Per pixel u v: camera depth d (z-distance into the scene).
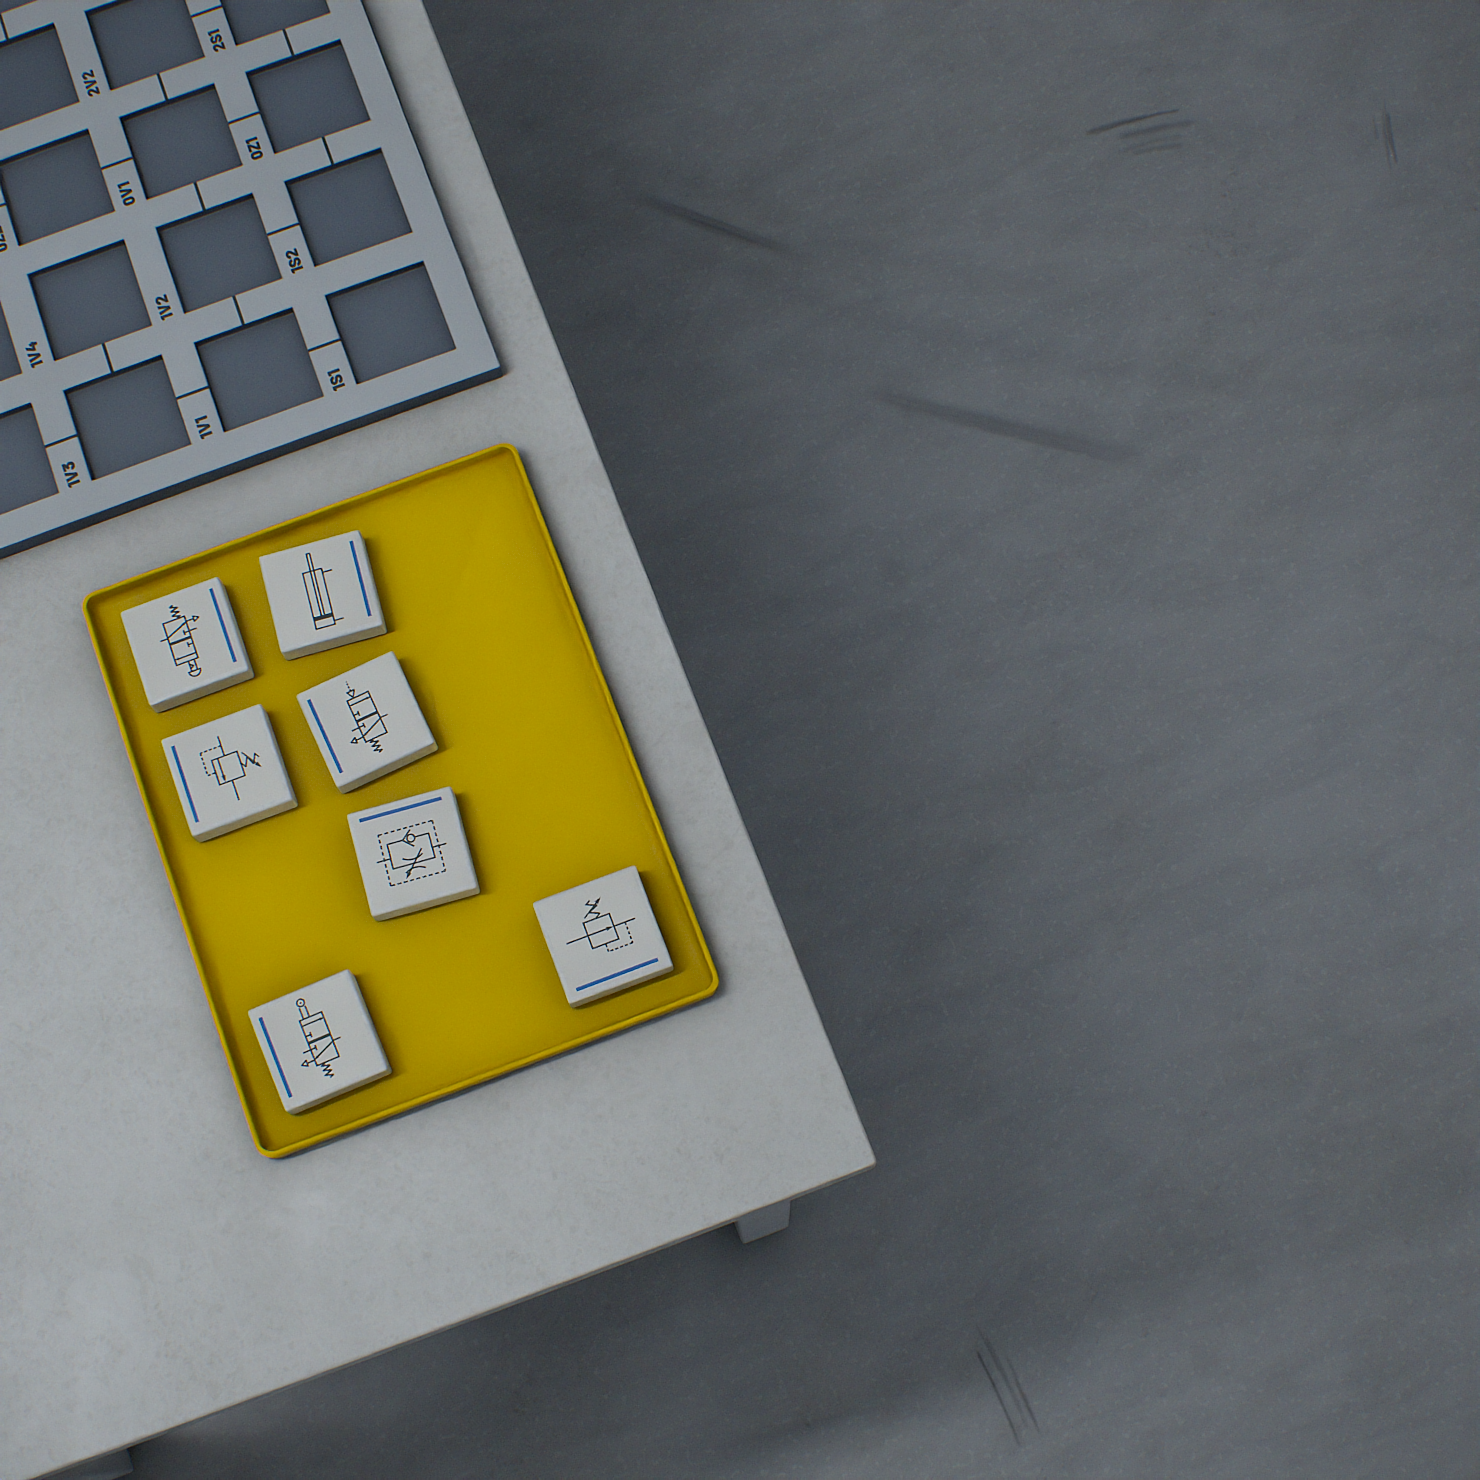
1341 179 2.137
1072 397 2.085
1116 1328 1.882
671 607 2.041
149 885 1.208
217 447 1.253
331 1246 1.160
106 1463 1.781
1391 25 2.178
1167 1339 1.879
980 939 1.964
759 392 2.091
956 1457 1.859
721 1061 1.181
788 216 2.134
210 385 1.269
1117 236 2.125
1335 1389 1.867
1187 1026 1.943
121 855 1.212
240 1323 1.151
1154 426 2.078
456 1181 1.168
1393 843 1.980
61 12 1.324
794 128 2.157
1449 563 2.042
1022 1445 1.860
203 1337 1.150
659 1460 1.861
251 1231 1.162
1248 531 2.052
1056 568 2.045
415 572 1.245
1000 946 1.962
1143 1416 1.864
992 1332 1.883
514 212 2.139
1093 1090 1.931
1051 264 2.119
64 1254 1.160
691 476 2.071
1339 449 2.070
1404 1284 1.887
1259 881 1.973
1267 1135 1.919
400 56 1.328
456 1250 1.159
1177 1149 1.918
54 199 1.299
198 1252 1.160
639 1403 1.873
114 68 1.320
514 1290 1.154
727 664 2.027
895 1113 1.929
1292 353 2.094
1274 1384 1.869
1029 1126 1.924
